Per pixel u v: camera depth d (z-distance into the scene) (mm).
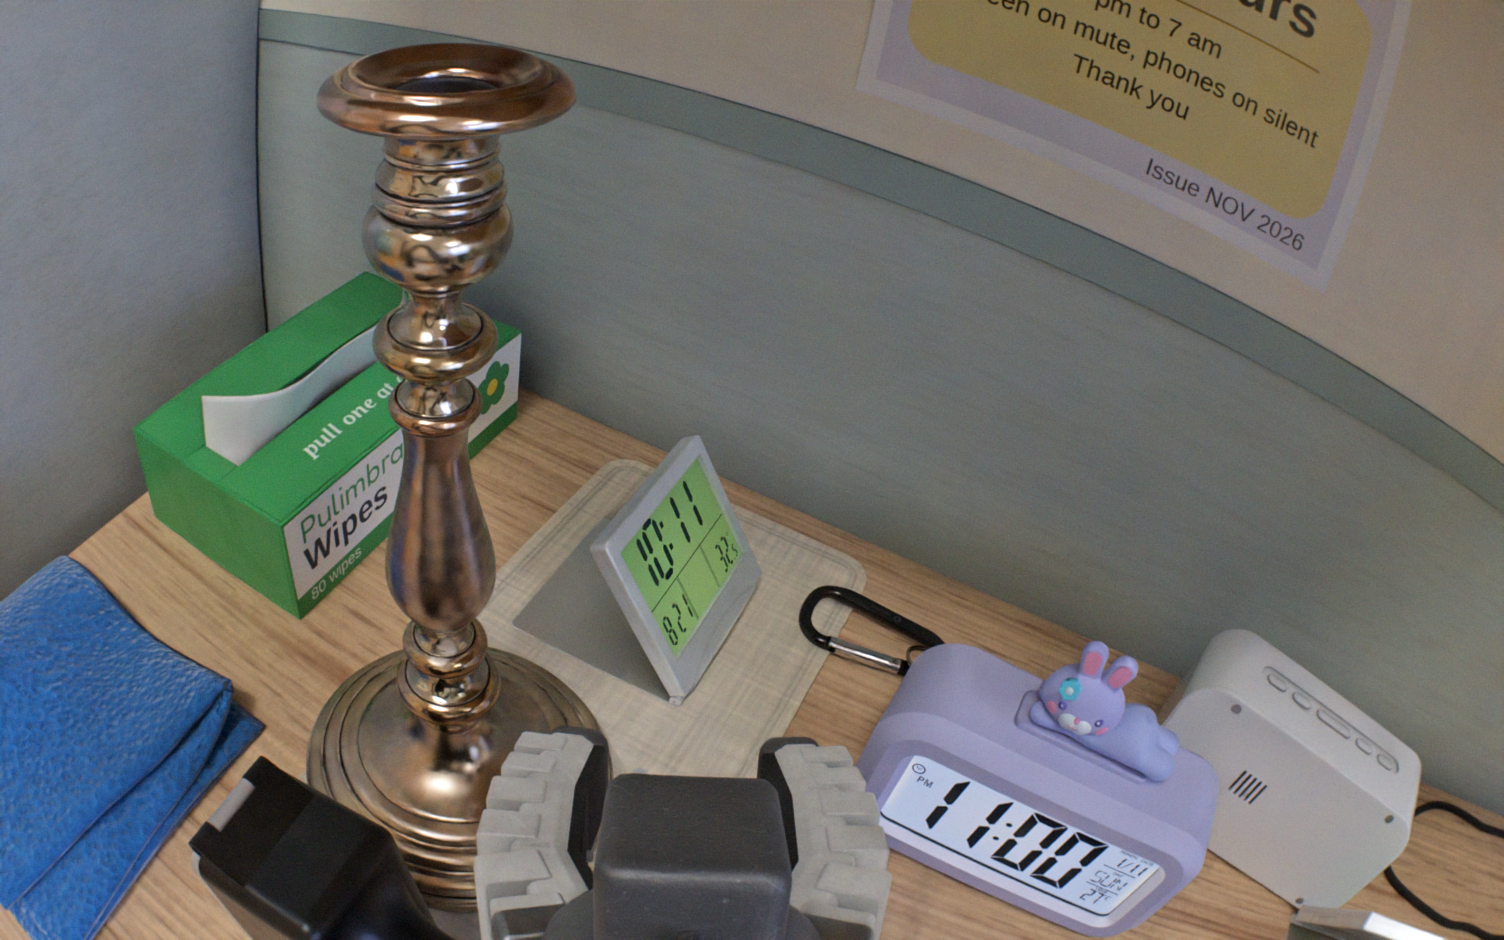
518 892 145
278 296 584
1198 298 326
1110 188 325
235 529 352
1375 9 226
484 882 143
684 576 374
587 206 439
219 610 359
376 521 398
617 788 116
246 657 344
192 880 259
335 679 346
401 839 275
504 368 461
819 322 416
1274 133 278
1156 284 332
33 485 437
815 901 145
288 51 471
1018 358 380
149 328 495
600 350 480
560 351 493
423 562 234
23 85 323
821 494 463
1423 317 275
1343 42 242
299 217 535
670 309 448
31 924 212
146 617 345
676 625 364
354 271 536
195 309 529
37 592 307
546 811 171
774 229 402
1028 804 274
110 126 398
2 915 211
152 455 359
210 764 293
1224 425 347
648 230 431
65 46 338
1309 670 377
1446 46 214
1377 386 299
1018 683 299
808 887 149
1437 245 258
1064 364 371
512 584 401
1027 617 438
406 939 193
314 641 359
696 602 378
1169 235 322
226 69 462
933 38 326
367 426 385
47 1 309
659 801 113
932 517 440
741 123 380
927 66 334
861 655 394
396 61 176
